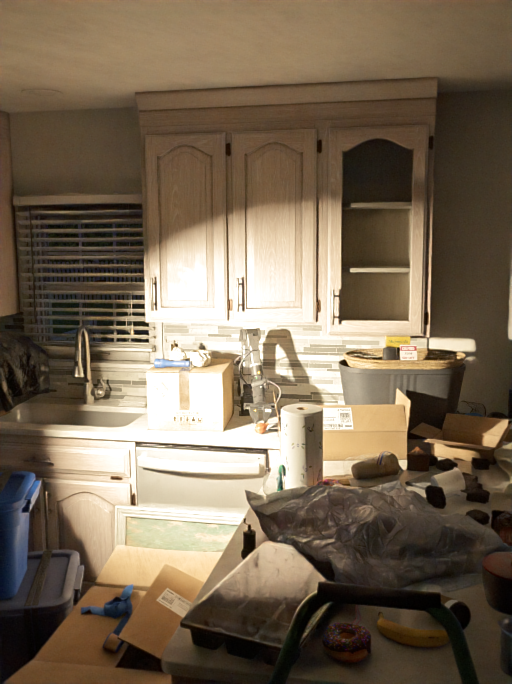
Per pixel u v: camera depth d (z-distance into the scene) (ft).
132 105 11.923
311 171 10.509
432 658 4.964
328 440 9.294
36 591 9.257
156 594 7.951
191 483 10.571
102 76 9.756
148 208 11.104
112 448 10.836
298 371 12.098
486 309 11.351
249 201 10.785
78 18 7.164
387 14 7.106
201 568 9.092
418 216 10.288
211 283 11.091
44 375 12.457
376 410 9.481
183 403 10.755
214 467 10.250
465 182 11.147
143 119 11.003
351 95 10.267
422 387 10.088
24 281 12.873
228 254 11.014
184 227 11.029
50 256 12.533
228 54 8.624
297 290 10.822
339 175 10.435
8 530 8.937
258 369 11.172
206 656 5.007
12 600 9.161
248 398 11.682
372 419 9.396
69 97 11.203
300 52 8.554
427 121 10.145
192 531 10.589
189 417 10.776
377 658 4.969
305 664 4.905
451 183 11.192
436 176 11.223
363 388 10.170
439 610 3.738
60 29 7.538
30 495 9.221
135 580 8.877
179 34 7.756
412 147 10.171
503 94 10.857
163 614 7.679
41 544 11.249
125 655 8.156
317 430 8.138
